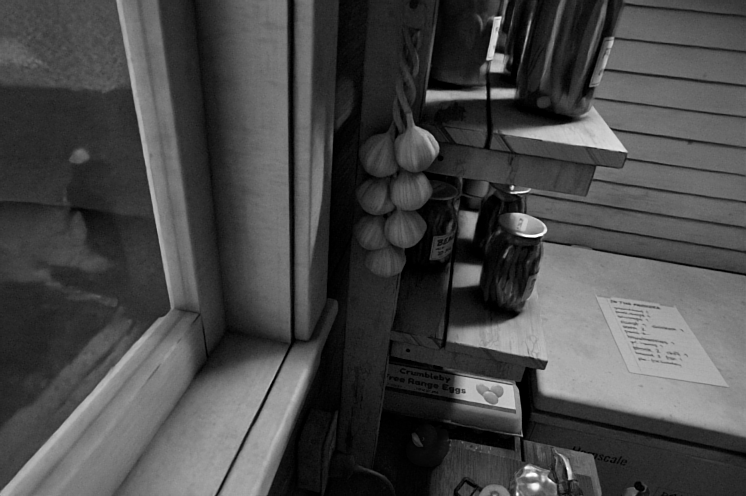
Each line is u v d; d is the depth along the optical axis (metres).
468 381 0.921
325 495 0.771
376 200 0.491
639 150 1.325
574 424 0.960
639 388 0.955
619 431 0.947
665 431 0.917
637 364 1.012
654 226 1.428
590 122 0.542
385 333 0.643
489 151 0.499
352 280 0.608
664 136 1.300
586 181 0.494
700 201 1.365
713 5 1.126
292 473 0.630
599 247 1.495
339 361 0.869
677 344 1.077
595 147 0.468
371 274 0.598
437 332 0.642
